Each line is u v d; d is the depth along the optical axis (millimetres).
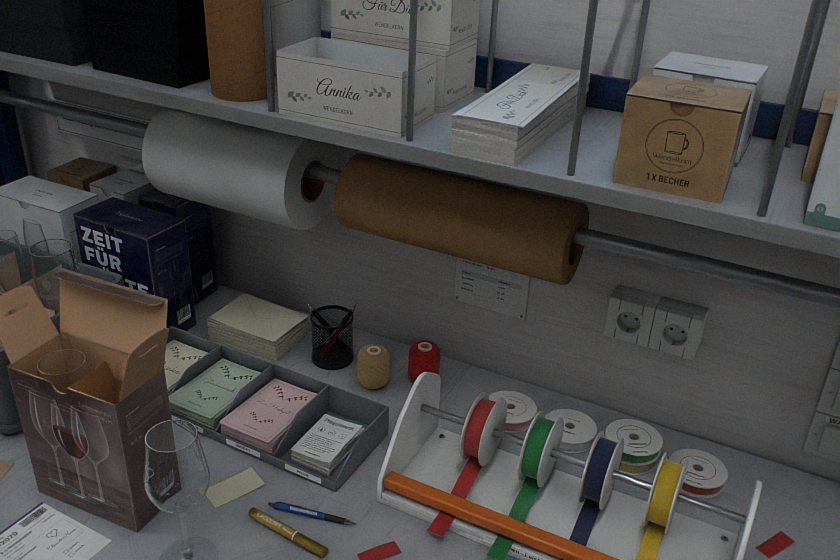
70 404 1137
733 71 1064
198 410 1403
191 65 1292
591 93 1271
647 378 1487
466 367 1613
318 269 1744
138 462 1171
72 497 1243
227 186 1371
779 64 1171
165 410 1202
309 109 1169
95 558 1169
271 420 1388
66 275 1195
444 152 1082
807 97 1172
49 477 1245
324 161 1409
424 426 1372
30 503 1256
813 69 1154
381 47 1193
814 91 1165
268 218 1389
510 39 1338
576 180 1014
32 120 1966
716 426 1464
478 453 1249
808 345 1325
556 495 1301
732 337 1379
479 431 1251
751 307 1342
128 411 1124
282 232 1747
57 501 1262
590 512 1221
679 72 1061
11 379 1171
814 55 1089
